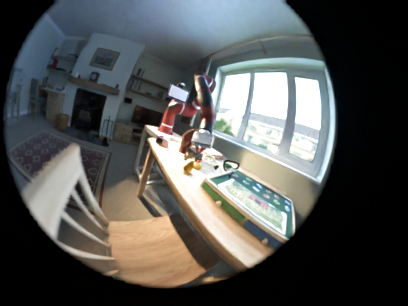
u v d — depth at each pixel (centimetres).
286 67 41.2
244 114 101.8
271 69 63.7
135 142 214.3
